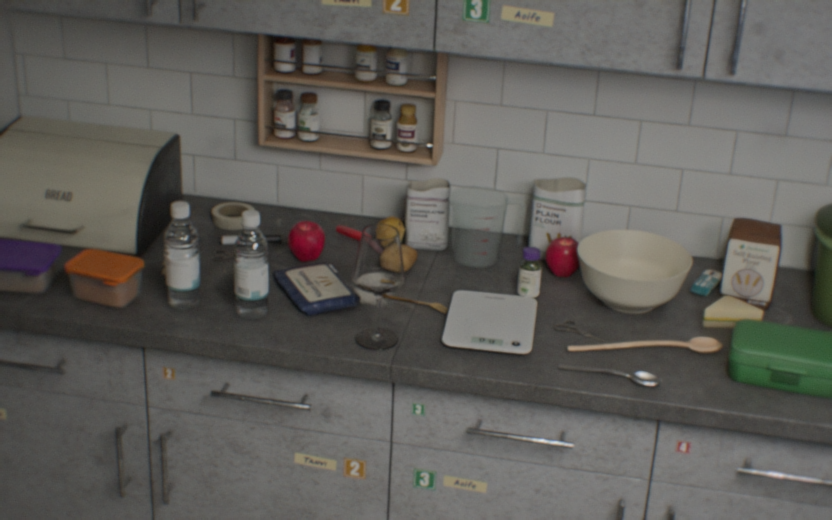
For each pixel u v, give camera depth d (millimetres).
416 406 2521
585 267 2635
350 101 2911
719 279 2787
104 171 2808
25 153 2849
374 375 2461
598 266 2761
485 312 2604
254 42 2893
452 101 2865
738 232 2650
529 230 2964
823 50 2347
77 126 2947
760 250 2644
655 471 2483
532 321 2580
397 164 2955
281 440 2618
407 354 2482
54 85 3033
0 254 2640
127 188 2786
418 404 2518
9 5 2611
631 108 2796
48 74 3023
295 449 2621
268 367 2547
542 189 2793
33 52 3006
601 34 2411
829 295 2623
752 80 2395
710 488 2477
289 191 3037
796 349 2413
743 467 2400
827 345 2432
